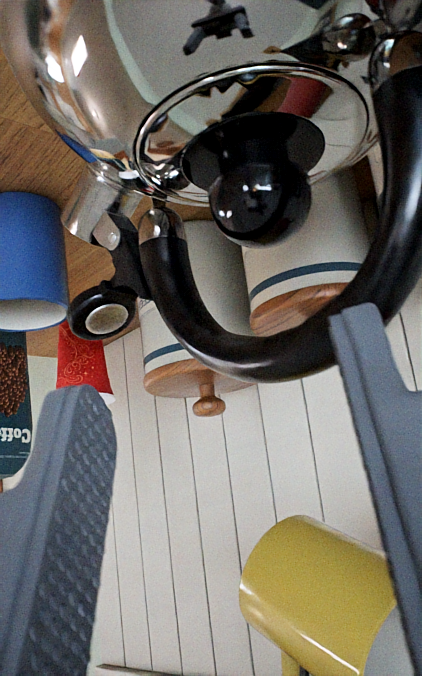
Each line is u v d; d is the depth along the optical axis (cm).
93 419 15.8
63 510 13.2
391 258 20.0
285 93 23.0
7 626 10.8
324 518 59.9
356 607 31.5
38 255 49.9
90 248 63.1
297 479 63.0
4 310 55.0
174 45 21.4
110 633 85.7
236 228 24.9
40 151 46.6
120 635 83.8
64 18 22.3
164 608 77.2
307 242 47.0
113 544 87.2
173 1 20.5
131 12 21.1
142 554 81.8
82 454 14.8
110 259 66.1
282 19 20.9
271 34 21.1
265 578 35.9
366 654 30.1
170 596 76.5
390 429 11.2
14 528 12.6
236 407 70.9
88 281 70.9
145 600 80.4
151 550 80.4
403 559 9.4
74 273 68.4
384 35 22.5
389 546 9.6
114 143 25.9
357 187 51.2
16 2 23.5
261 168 23.9
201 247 58.5
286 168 24.1
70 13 22.0
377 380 12.3
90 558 13.8
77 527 13.6
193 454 75.8
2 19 25.2
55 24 22.6
